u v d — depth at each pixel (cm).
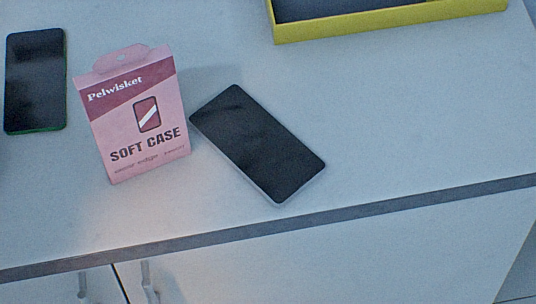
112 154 90.9
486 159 96.4
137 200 94.6
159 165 96.5
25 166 97.1
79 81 80.8
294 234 103.4
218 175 96.0
